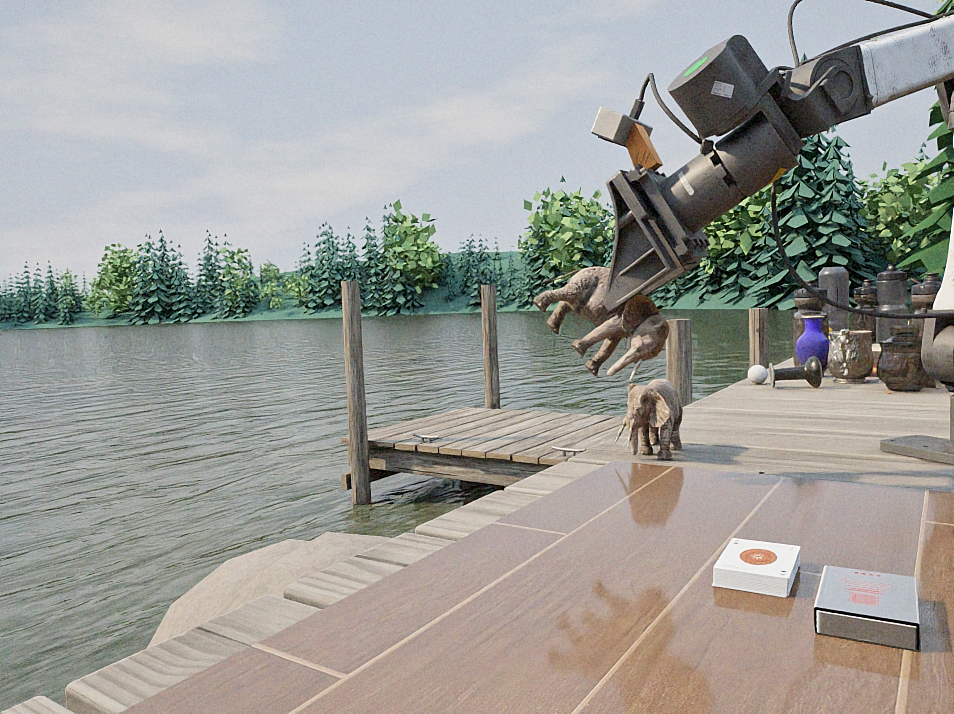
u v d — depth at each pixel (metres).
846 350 1.386
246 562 1.793
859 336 1.378
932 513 0.565
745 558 0.453
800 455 0.804
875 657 0.347
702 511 0.596
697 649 0.363
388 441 3.825
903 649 0.354
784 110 0.613
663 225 0.656
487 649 0.372
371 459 3.947
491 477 3.498
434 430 4.103
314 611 0.440
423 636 0.390
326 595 0.464
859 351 1.378
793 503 0.608
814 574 0.453
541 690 0.331
